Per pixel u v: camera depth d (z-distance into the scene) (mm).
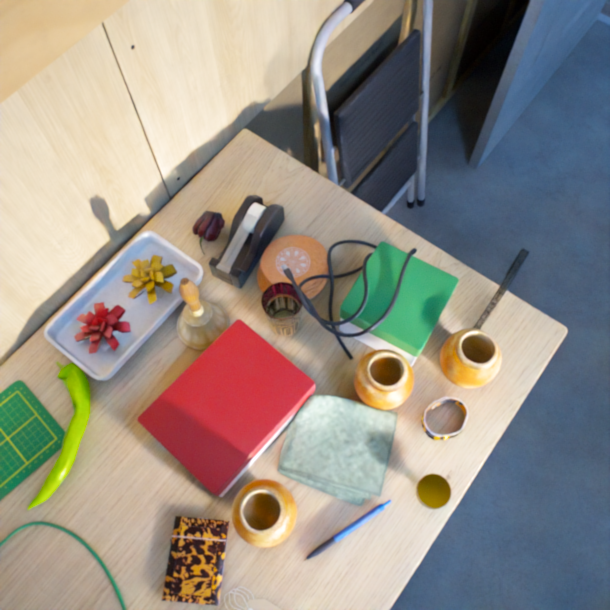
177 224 1027
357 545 818
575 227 2035
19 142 727
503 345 934
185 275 984
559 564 1610
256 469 860
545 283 1950
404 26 1537
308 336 942
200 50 904
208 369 848
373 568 806
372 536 822
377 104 1445
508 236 2023
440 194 2093
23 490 850
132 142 898
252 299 969
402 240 1011
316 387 908
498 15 2184
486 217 2054
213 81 975
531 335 940
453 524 1653
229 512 836
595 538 1636
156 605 790
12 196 767
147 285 940
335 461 849
